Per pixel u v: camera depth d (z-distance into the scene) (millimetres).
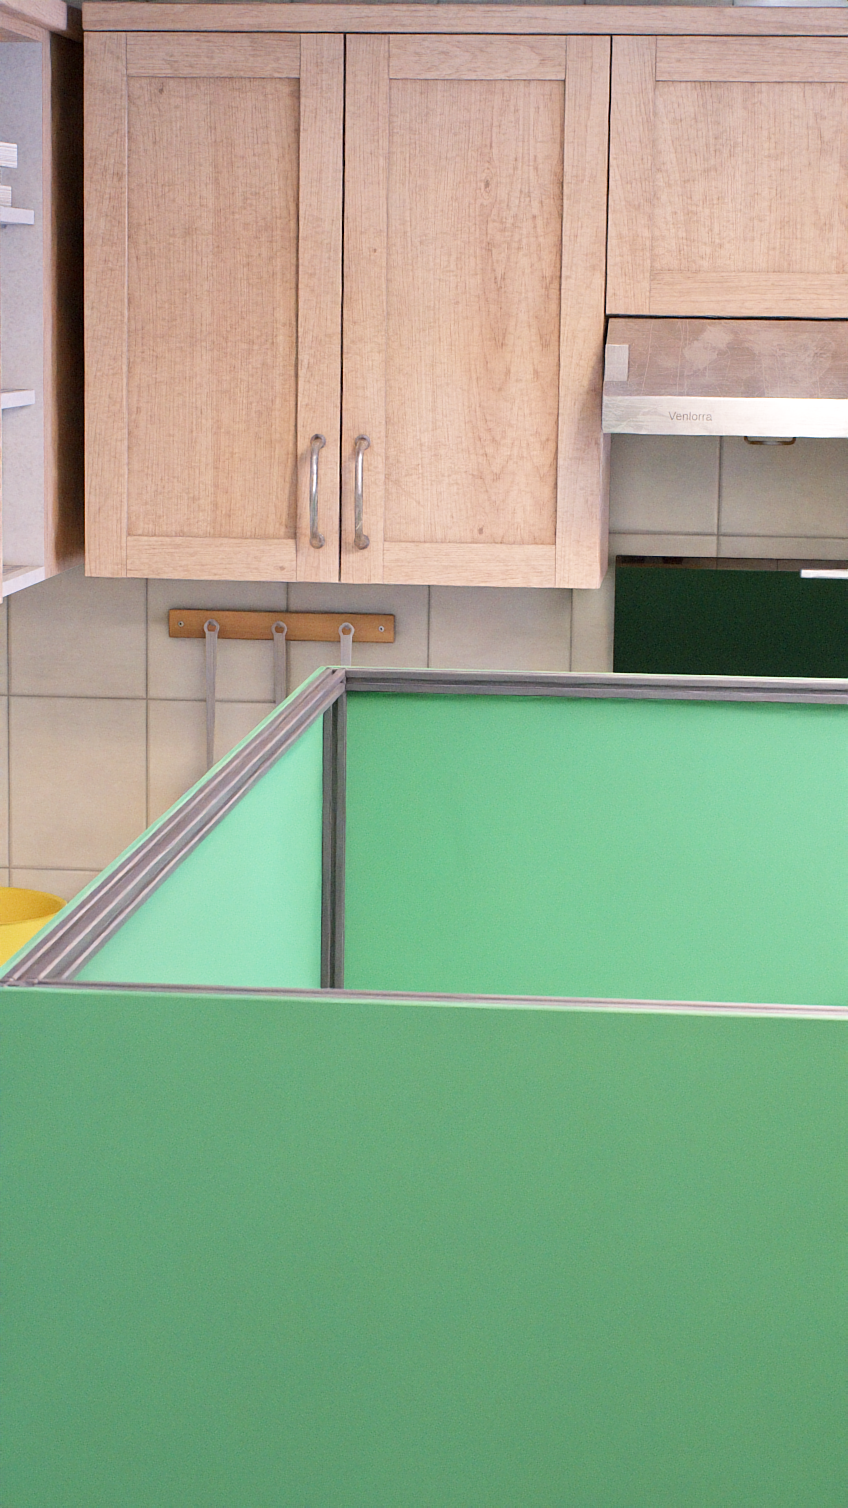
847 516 4257
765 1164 1502
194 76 3933
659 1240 1512
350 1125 1518
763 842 2839
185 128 3952
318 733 2809
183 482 4020
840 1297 1508
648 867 2852
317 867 2830
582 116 3895
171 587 4361
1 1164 1537
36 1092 1530
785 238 3902
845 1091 1493
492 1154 1514
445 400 3972
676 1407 1524
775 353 3829
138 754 4402
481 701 2843
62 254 4068
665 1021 1496
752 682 2798
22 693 4404
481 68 3898
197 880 2153
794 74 3863
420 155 3929
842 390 3757
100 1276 1541
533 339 3950
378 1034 1510
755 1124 1499
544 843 2858
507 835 2860
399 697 2850
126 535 4031
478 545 3988
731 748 2829
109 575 4039
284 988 1534
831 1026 1489
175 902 2065
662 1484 1531
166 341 3995
